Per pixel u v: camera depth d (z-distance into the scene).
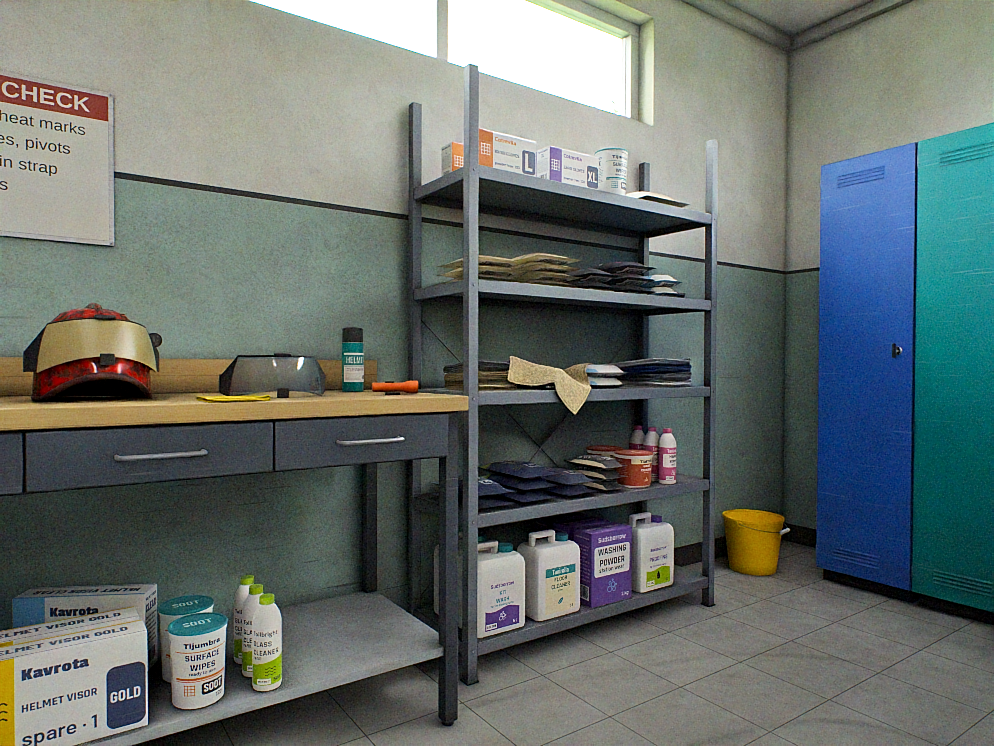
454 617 1.795
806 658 2.221
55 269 1.755
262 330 2.065
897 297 2.738
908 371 2.705
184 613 1.567
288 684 1.574
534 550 2.237
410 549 2.333
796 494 3.668
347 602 2.120
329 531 2.201
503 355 2.598
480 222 2.528
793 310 3.675
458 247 2.472
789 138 3.688
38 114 1.722
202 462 1.407
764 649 2.291
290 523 2.125
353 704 1.910
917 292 2.676
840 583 2.990
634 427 2.735
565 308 2.728
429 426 1.722
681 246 3.198
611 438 2.945
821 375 3.005
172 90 1.910
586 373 2.410
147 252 1.879
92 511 1.812
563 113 2.757
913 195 2.685
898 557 2.742
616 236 2.945
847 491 2.912
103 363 1.419
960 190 2.549
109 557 1.837
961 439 2.552
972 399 2.521
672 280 2.589
